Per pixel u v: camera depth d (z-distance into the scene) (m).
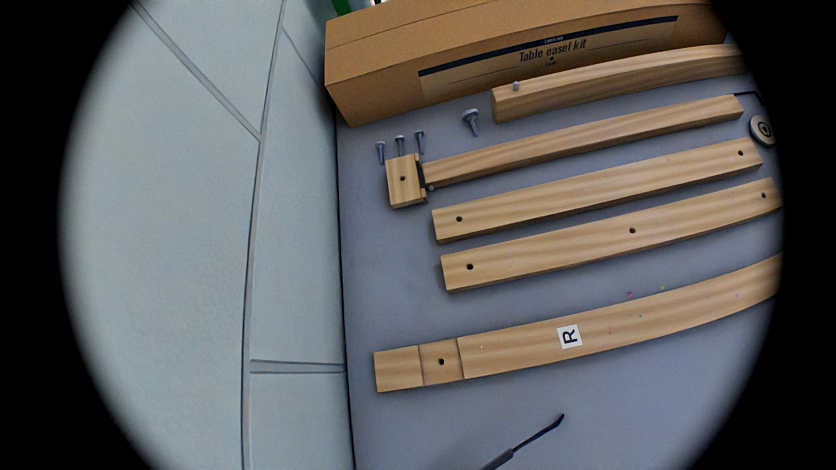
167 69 0.189
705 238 0.321
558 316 0.326
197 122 0.212
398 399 0.326
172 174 0.183
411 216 0.411
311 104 0.436
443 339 0.341
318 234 0.370
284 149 0.334
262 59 0.322
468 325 0.342
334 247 0.407
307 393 0.271
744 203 0.307
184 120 0.200
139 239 0.152
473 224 0.368
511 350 0.306
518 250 0.345
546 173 0.395
